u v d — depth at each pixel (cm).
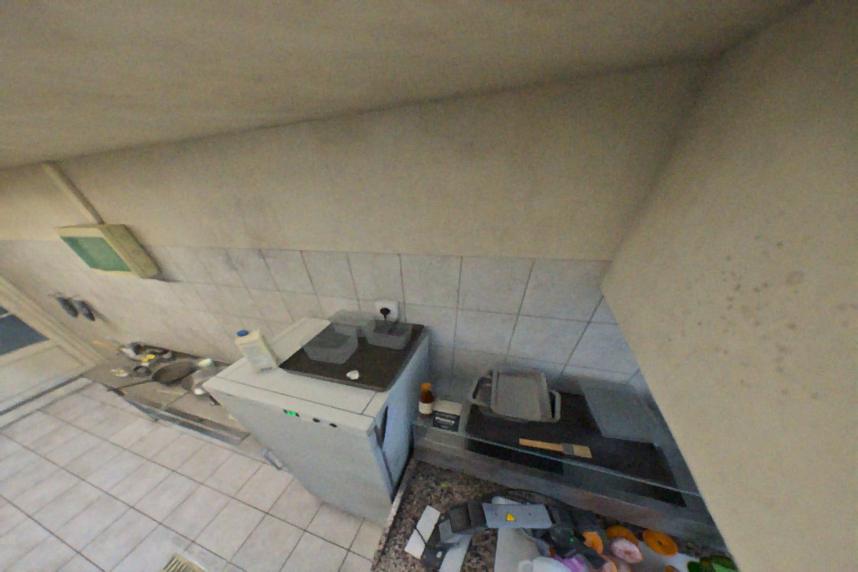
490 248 80.0
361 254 97.0
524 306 89.5
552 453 83.9
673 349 39.1
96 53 29.5
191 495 193.1
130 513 185.0
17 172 131.2
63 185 121.9
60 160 115.4
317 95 50.3
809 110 27.1
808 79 28.0
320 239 98.4
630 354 88.7
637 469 78.0
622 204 62.8
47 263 192.8
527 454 102.5
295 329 120.4
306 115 65.7
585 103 53.8
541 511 75.5
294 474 146.4
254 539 166.9
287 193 90.0
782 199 27.7
